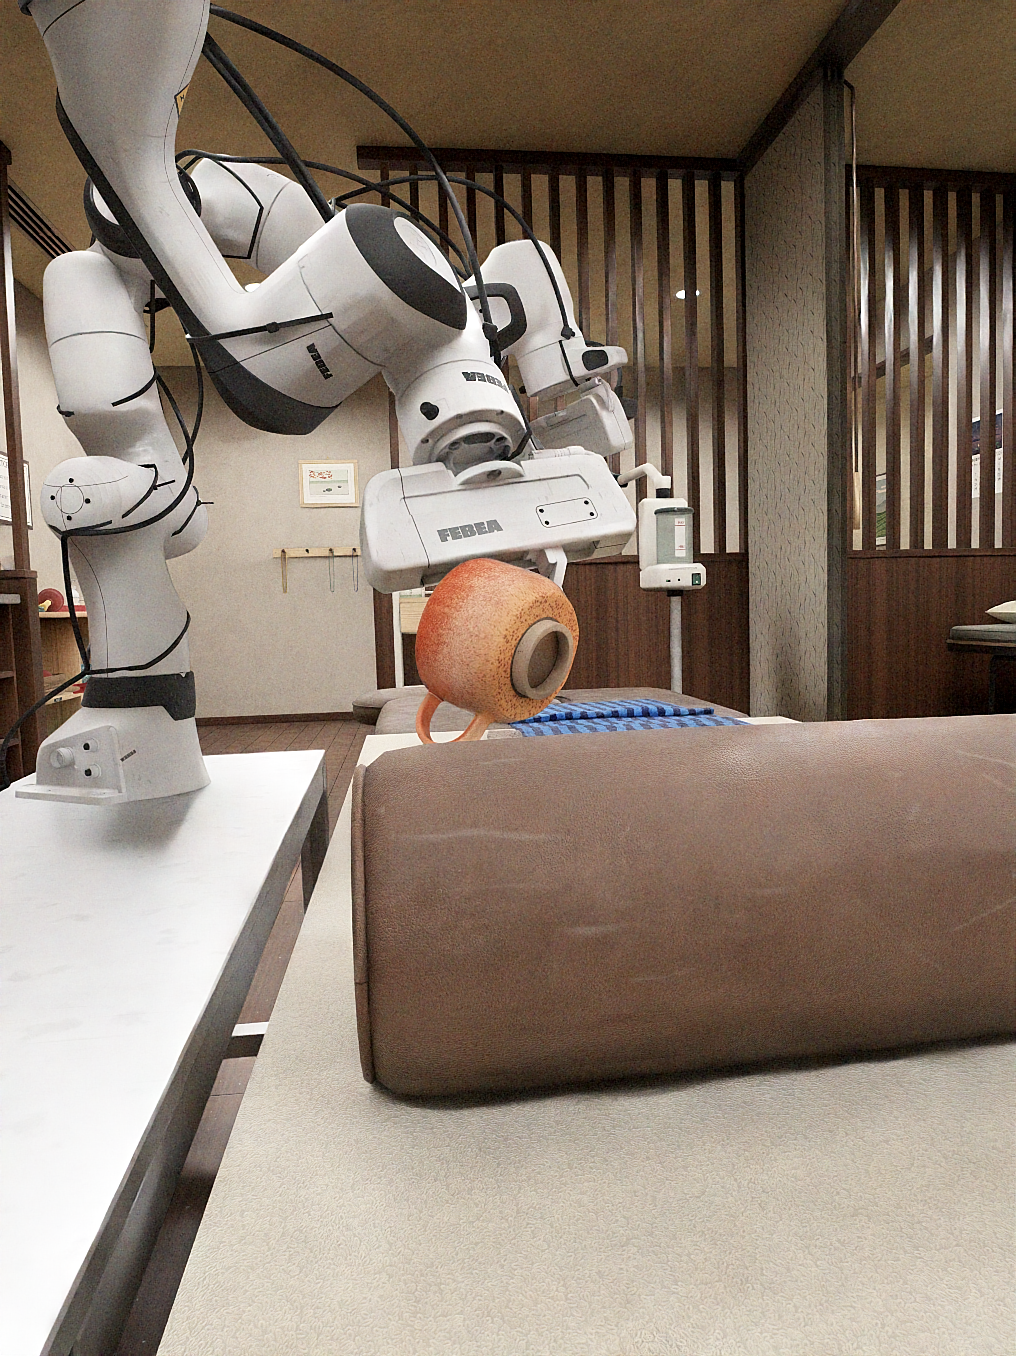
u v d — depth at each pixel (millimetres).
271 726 5710
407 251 546
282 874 772
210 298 575
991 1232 258
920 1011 334
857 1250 254
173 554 1047
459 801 323
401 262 544
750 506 3224
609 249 3148
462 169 3108
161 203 547
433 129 2923
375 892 306
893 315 3298
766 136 2930
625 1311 235
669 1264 252
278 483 5759
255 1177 296
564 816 323
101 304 936
